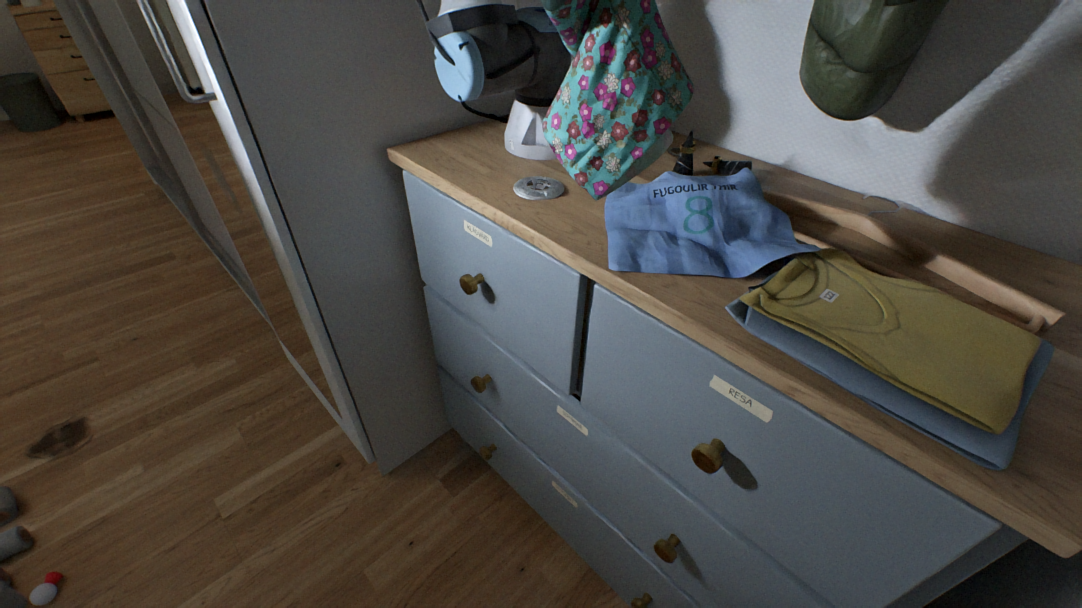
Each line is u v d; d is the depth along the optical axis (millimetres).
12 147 2788
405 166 786
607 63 424
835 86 607
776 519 535
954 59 606
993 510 358
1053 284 561
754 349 459
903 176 698
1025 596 491
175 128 1319
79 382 1478
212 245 1918
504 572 1096
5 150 2754
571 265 589
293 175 733
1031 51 557
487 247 721
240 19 597
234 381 1500
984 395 380
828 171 767
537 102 744
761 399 474
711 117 865
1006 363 416
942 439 377
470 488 1252
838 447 434
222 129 703
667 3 830
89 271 1908
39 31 2776
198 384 1486
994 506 356
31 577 1057
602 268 554
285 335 1227
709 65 826
